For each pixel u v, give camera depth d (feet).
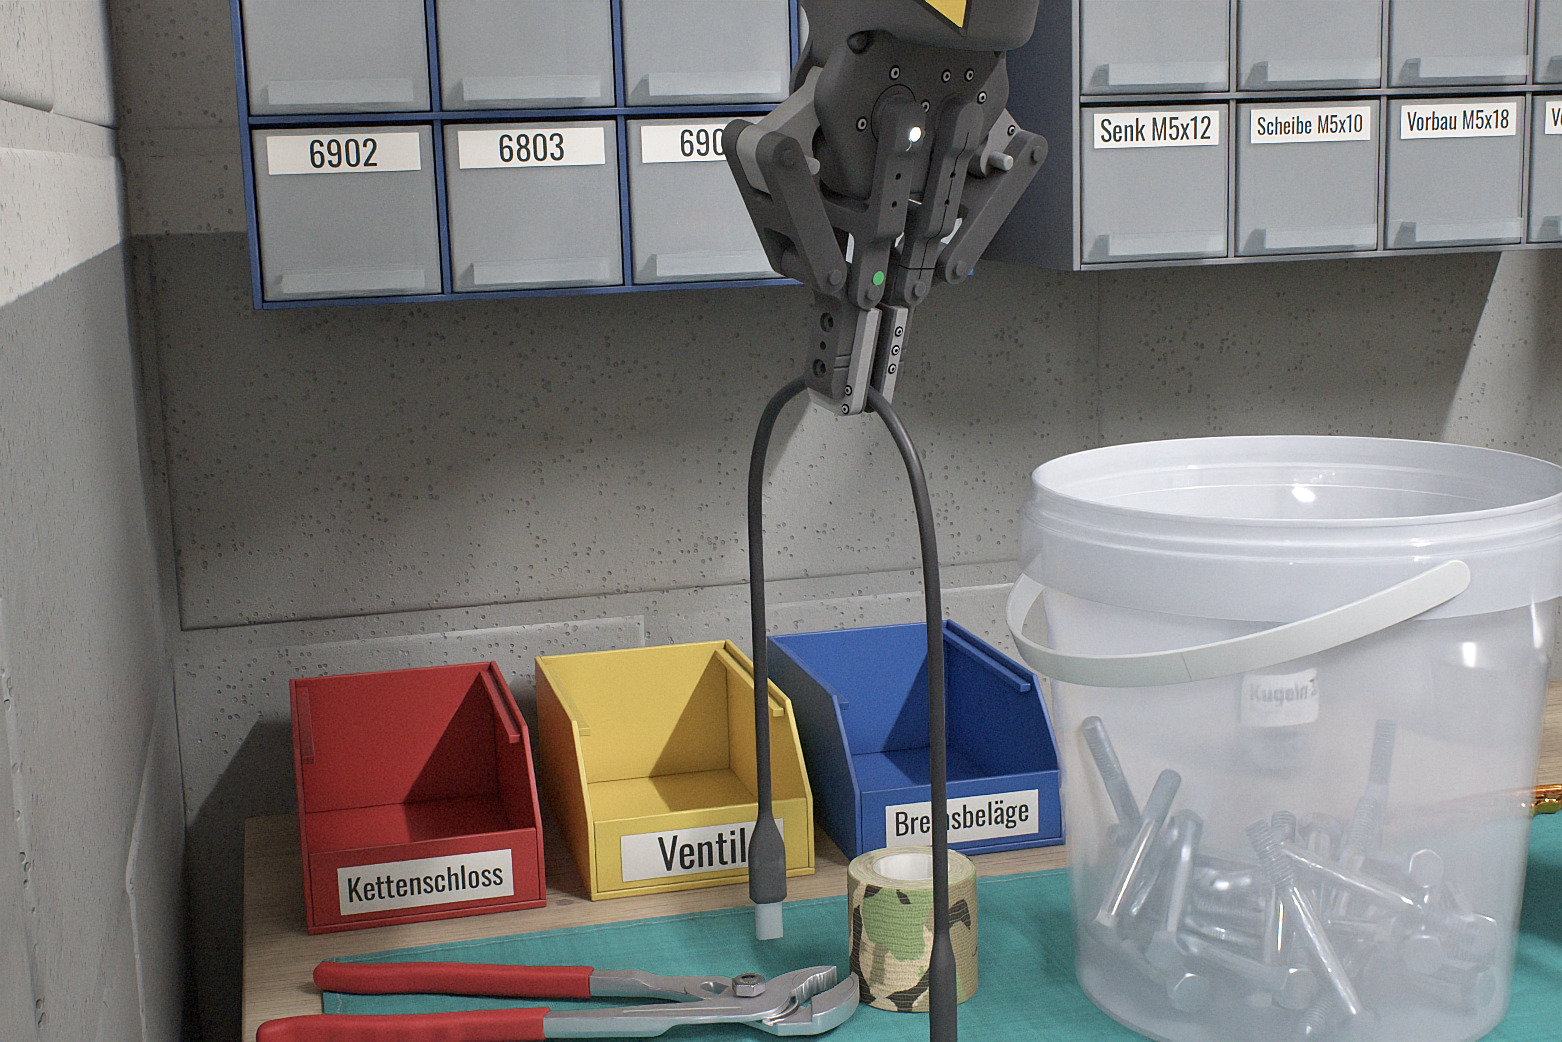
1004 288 3.627
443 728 3.434
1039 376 3.673
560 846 3.239
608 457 3.496
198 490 3.332
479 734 3.452
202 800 3.420
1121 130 3.146
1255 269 3.745
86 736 1.962
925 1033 2.503
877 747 3.641
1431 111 3.274
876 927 2.554
